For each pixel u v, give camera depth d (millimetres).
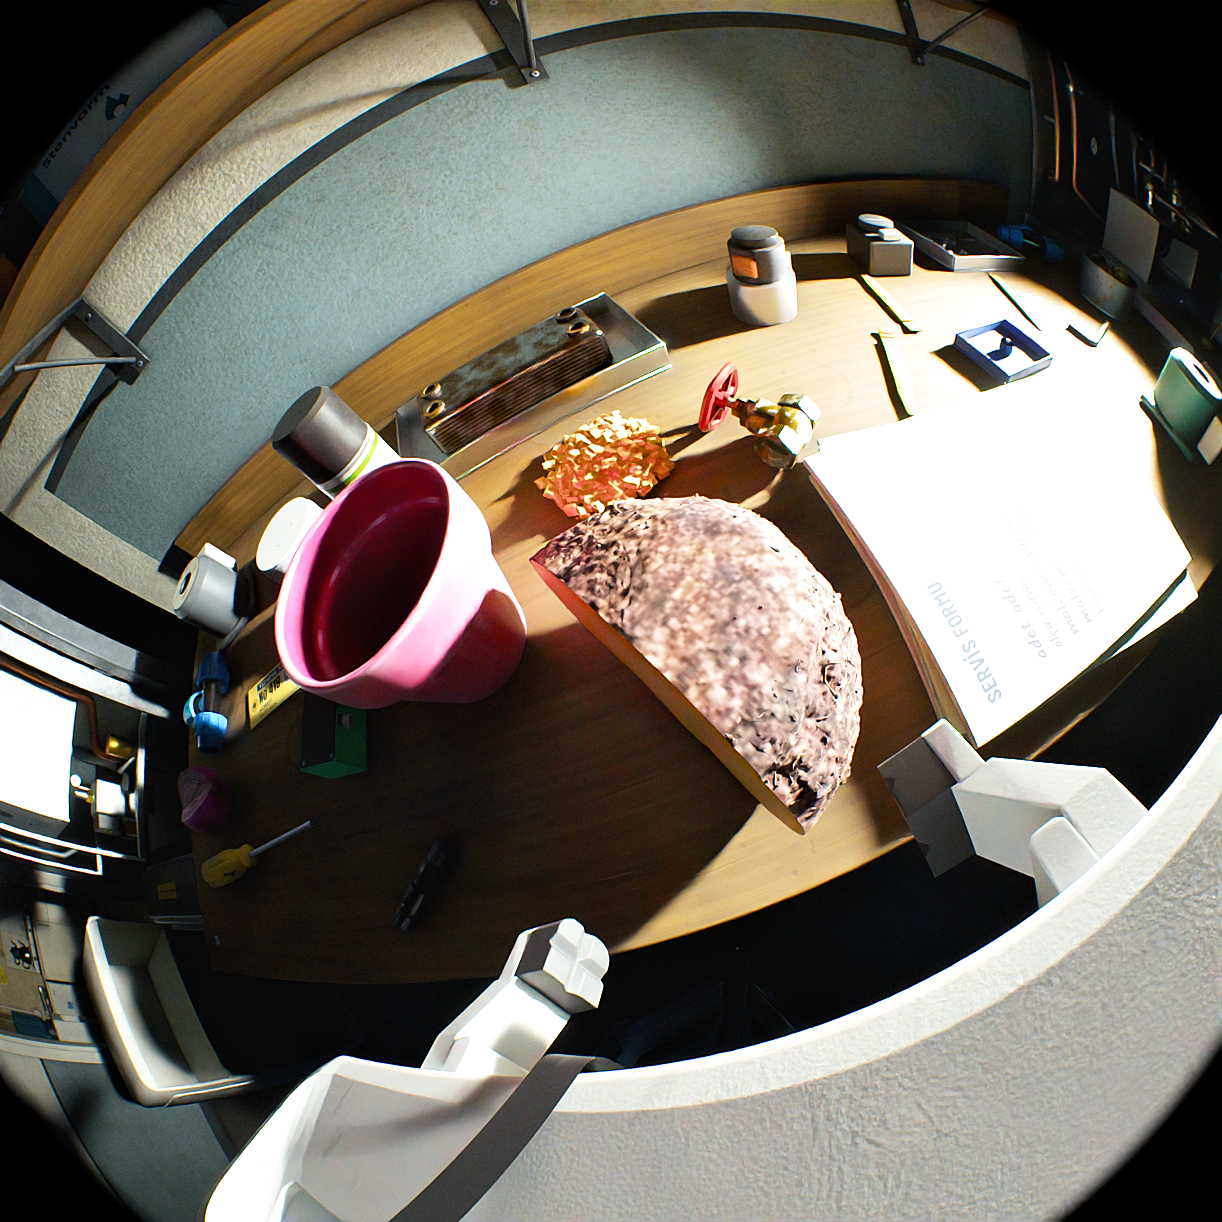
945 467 242
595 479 334
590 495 336
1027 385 235
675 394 364
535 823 273
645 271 440
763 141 300
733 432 330
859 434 282
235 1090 565
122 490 400
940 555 226
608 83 225
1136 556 166
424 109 210
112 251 152
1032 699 180
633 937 229
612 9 131
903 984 720
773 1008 701
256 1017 850
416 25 109
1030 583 199
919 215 367
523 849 269
